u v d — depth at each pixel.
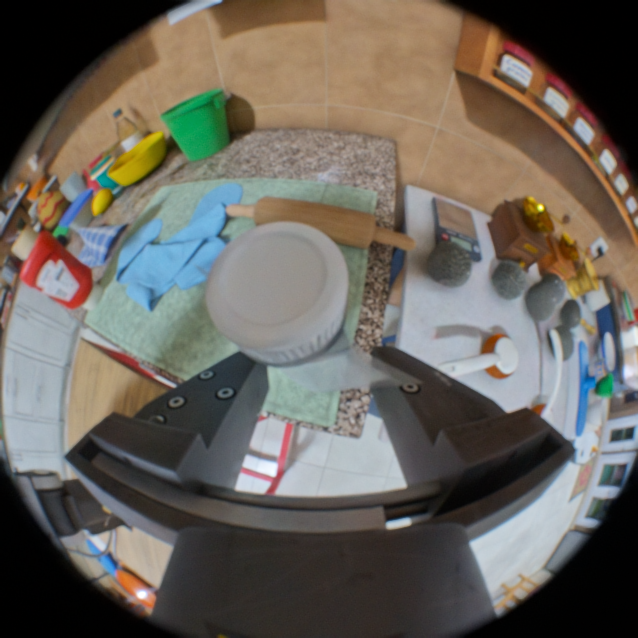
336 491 0.858
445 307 0.349
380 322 0.216
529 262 0.348
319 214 0.208
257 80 0.249
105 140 0.301
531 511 0.593
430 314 0.345
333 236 0.219
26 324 0.499
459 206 0.409
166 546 0.121
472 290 0.360
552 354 0.293
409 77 0.195
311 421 0.182
